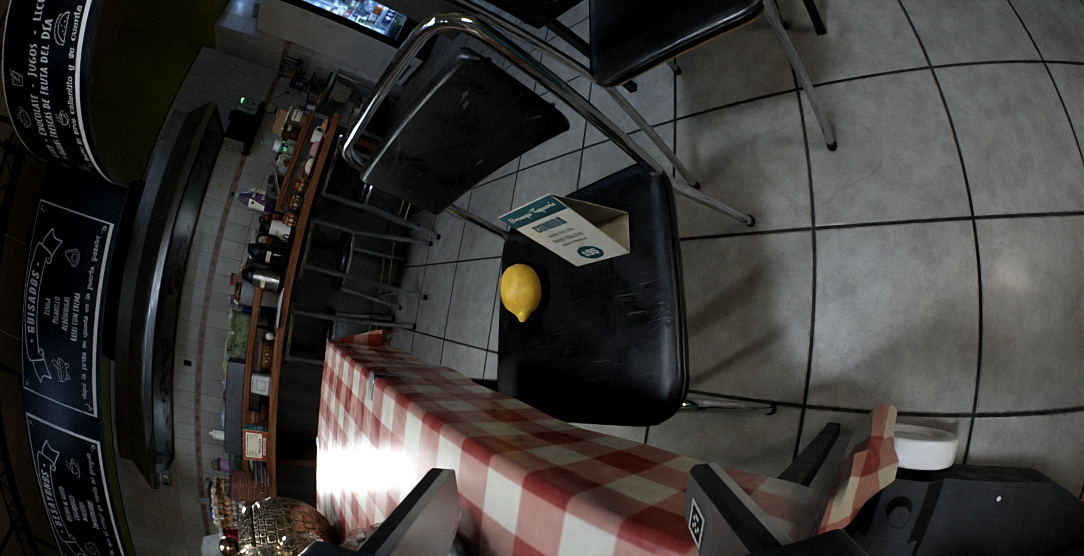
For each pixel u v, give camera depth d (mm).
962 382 423
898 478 361
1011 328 353
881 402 552
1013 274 363
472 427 287
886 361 566
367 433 408
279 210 1956
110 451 1862
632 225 566
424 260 2250
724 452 782
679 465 235
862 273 643
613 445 278
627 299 542
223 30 2604
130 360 2102
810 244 747
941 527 284
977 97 427
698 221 985
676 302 493
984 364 391
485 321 1615
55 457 736
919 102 555
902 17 566
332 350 623
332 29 3036
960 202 478
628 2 688
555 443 273
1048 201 286
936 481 314
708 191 979
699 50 1082
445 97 423
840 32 718
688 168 1041
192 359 2890
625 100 776
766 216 842
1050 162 272
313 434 2078
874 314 607
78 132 773
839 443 595
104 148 2003
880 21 621
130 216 2201
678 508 165
